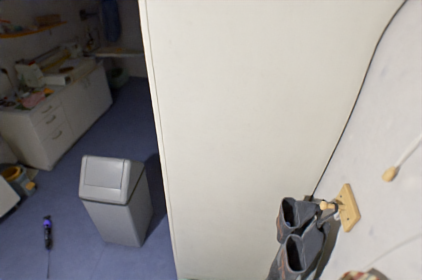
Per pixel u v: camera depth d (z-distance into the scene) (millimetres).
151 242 1877
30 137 2198
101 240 1869
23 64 2282
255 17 496
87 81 2916
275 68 558
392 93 423
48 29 2724
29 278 1588
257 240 1055
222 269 1318
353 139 579
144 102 3838
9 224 1921
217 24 519
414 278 359
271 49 532
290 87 581
